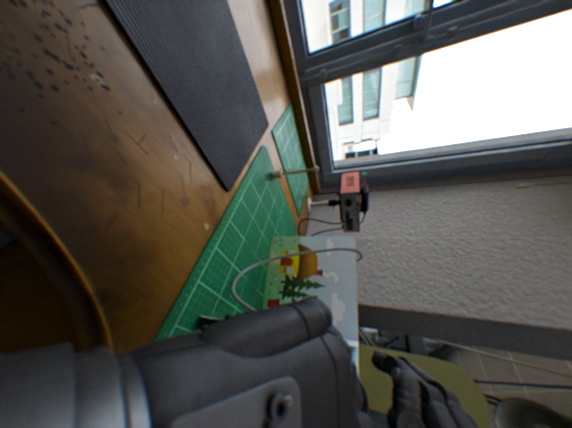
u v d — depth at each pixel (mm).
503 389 1935
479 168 875
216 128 268
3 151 107
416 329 678
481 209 778
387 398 462
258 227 379
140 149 176
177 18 212
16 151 111
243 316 74
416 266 644
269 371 63
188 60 225
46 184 122
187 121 221
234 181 304
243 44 350
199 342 63
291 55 525
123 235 161
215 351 61
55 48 127
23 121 114
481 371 2279
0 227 194
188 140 227
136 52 173
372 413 4725
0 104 107
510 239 612
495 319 500
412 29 602
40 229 119
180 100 213
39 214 119
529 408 465
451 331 618
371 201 983
